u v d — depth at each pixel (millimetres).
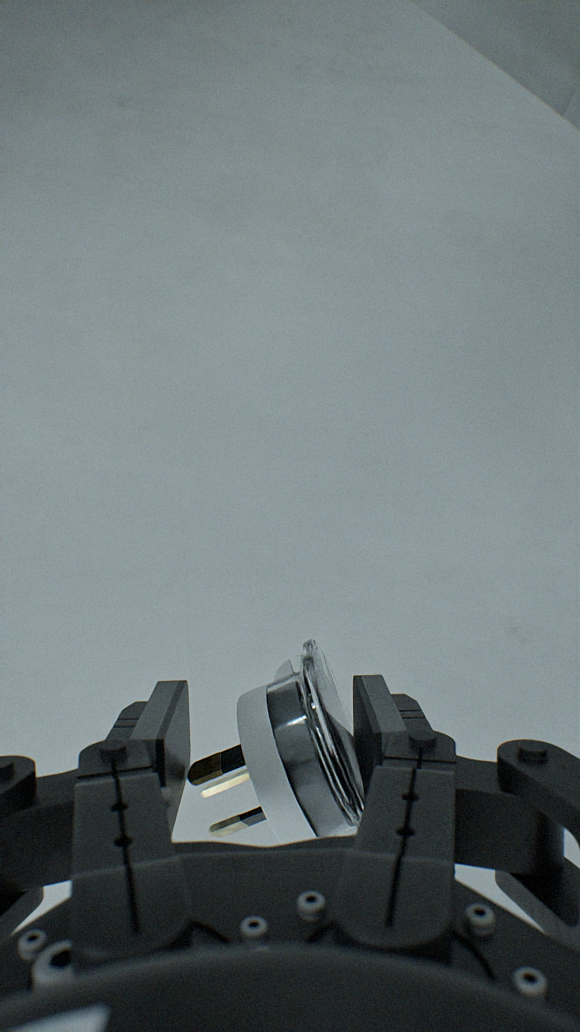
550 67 847
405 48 631
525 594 424
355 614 408
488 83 622
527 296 522
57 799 119
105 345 467
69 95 563
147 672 383
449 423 469
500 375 490
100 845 88
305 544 423
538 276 532
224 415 454
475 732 387
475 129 594
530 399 484
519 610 419
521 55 867
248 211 529
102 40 594
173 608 399
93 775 117
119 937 68
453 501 445
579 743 391
